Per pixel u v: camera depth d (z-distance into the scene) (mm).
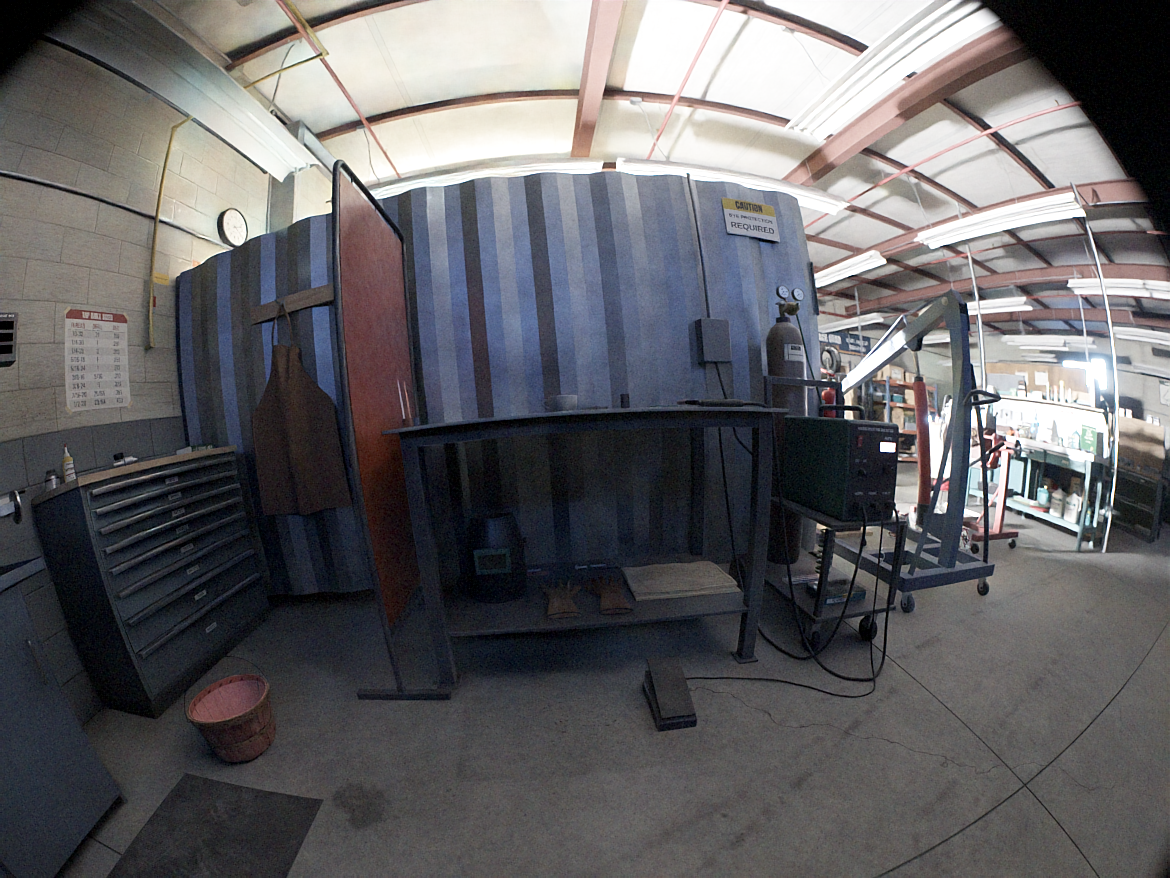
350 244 1029
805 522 1970
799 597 1442
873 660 1246
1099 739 403
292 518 2027
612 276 1641
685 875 690
